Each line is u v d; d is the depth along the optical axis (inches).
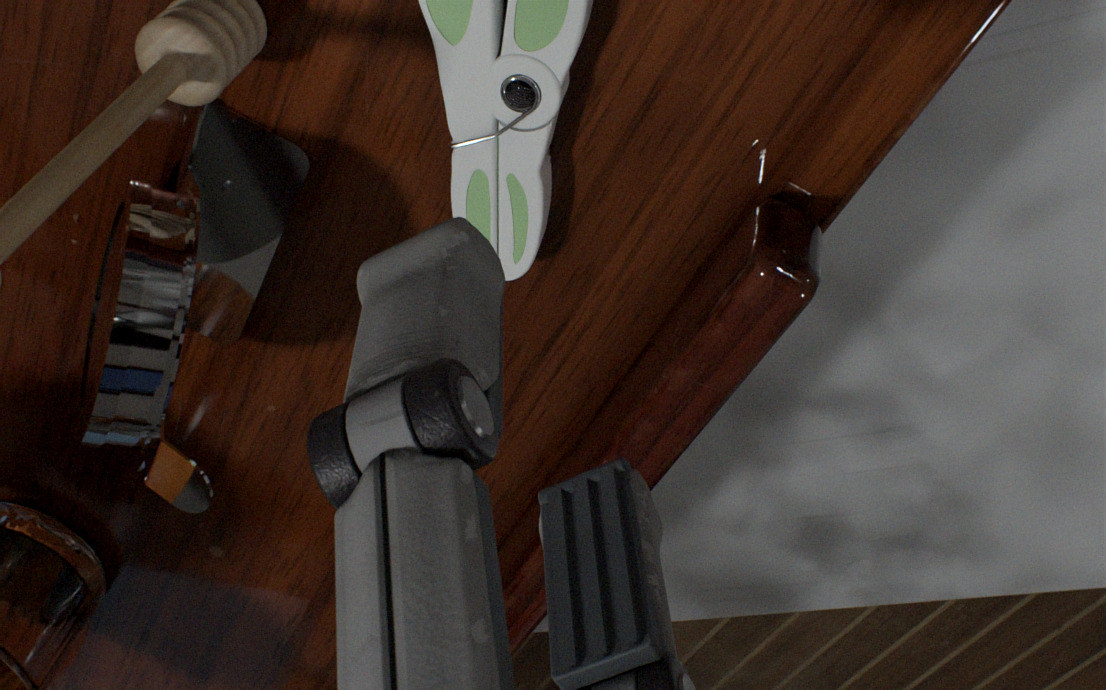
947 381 16.92
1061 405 16.79
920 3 9.15
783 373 17.41
